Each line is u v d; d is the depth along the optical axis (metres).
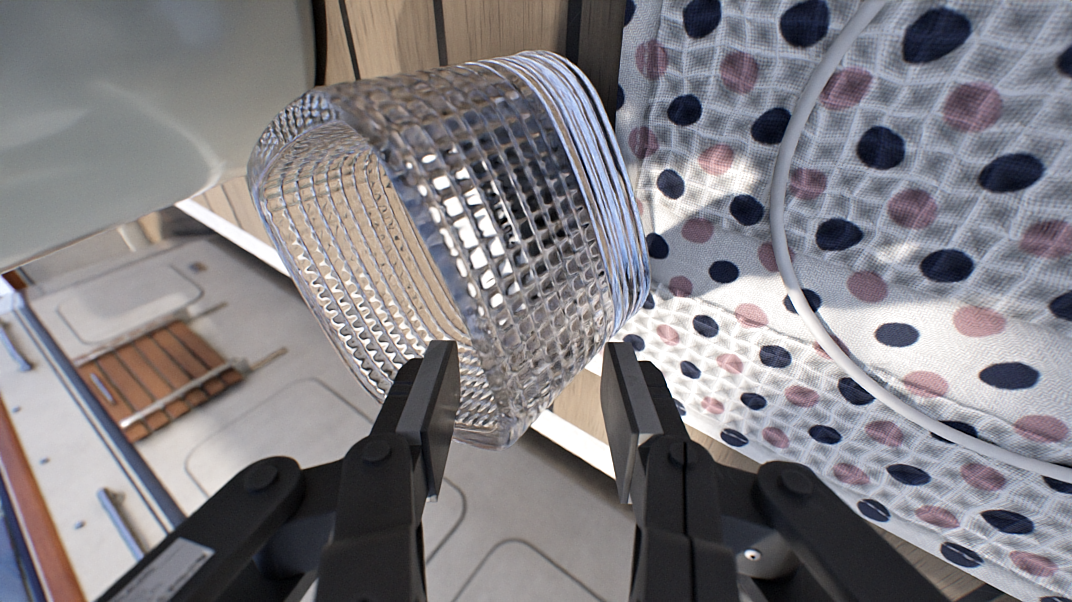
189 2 0.133
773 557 0.077
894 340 0.107
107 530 1.124
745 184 0.110
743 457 0.159
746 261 0.119
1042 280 0.086
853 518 0.071
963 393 0.104
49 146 0.126
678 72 0.106
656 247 0.134
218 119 0.163
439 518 1.156
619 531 1.143
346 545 0.061
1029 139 0.078
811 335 0.119
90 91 0.125
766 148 0.103
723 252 0.122
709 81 0.103
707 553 0.061
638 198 0.129
